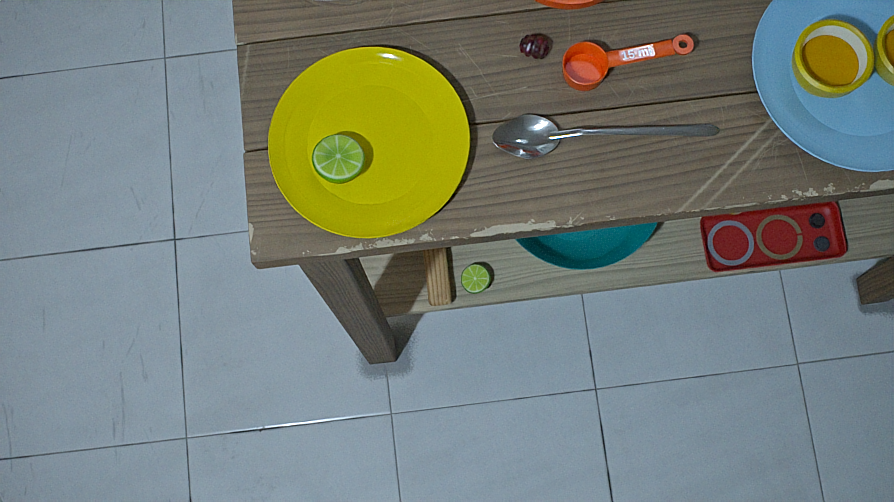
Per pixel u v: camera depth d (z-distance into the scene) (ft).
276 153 2.824
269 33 2.964
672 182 2.842
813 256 4.985
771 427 5.335
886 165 2.782
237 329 5.497
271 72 2.935
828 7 2.925
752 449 5.311
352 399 5.402
